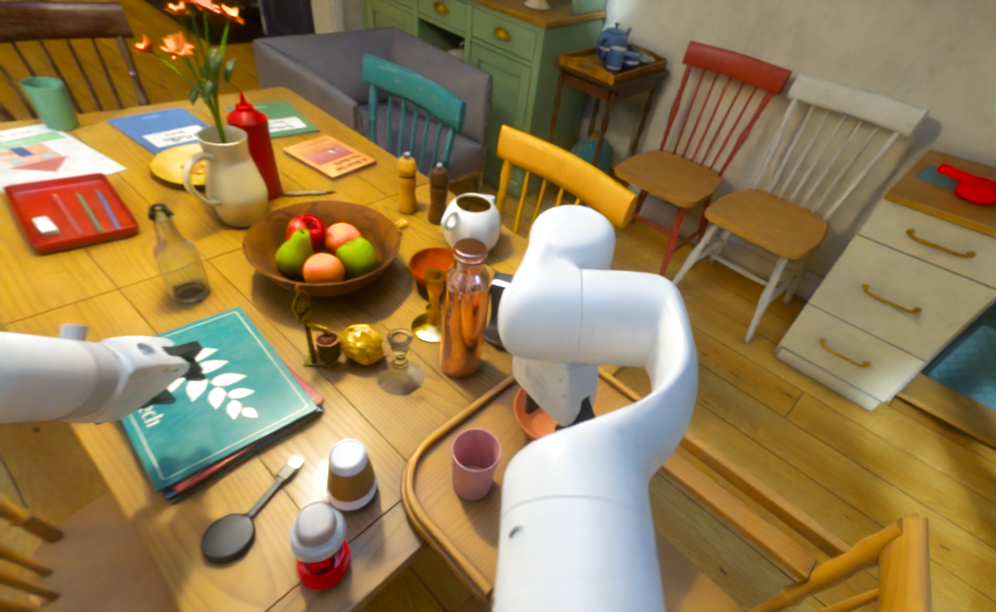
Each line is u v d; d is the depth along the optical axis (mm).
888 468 1853
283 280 926
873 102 1975
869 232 1785
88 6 1625
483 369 949
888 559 619
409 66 2356
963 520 1745
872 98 1975
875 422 2002
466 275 784
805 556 753
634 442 295
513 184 2875
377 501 744
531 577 244
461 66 2260
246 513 706
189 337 894
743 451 1822
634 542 256
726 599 885
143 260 1056
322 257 992
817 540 754
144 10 4288
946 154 1971
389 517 729
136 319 942
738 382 2065
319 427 821
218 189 1102
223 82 3540
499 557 274
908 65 1967
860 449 1897
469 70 2239
